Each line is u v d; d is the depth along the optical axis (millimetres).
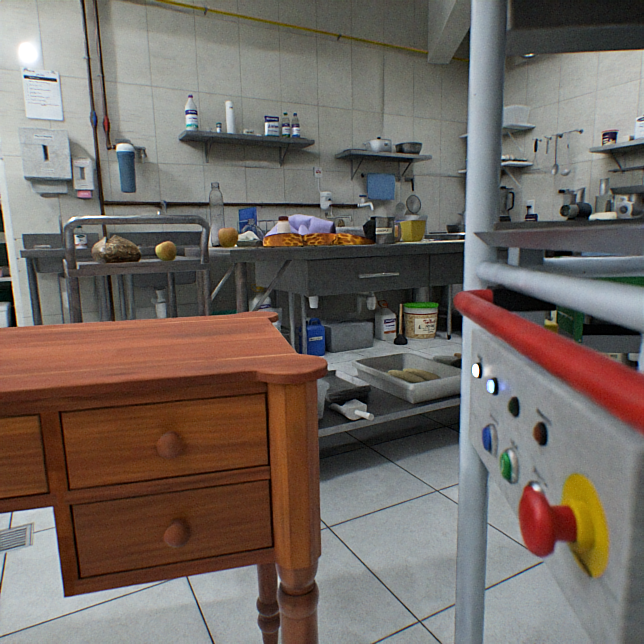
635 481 254
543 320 519
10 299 4560
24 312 3267
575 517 299
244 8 3659
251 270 3973
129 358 642
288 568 618
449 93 4653
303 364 590
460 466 664
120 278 3442
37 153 3070
